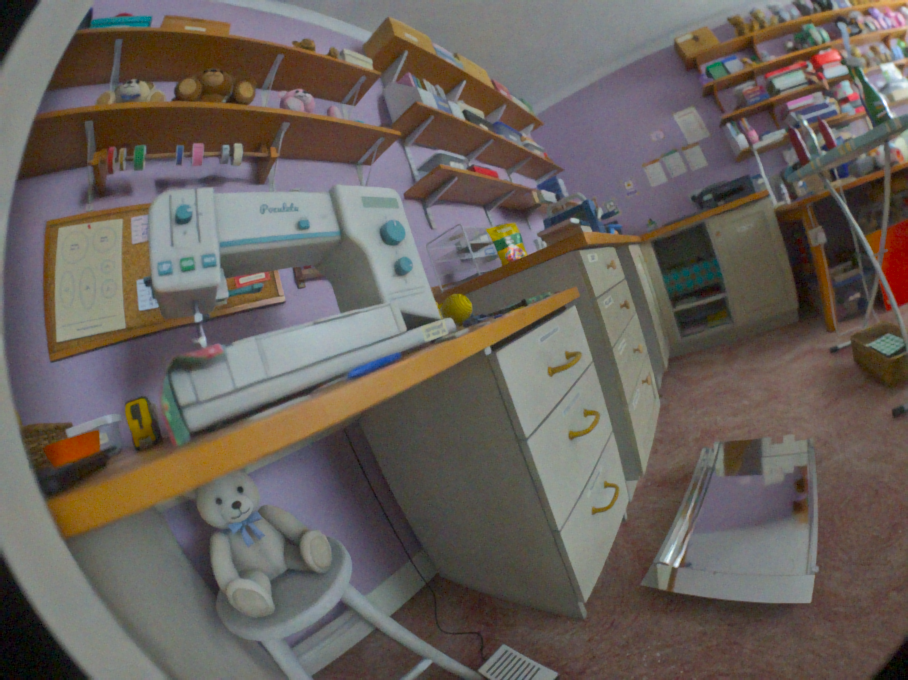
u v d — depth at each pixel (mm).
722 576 384
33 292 198
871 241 820
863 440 422
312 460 680
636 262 1603
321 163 934
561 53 1906
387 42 1082
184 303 268
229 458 166
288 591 314
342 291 501
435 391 572
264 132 664
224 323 604
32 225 187
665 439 1112
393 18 1106
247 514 343
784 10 1003
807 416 702
